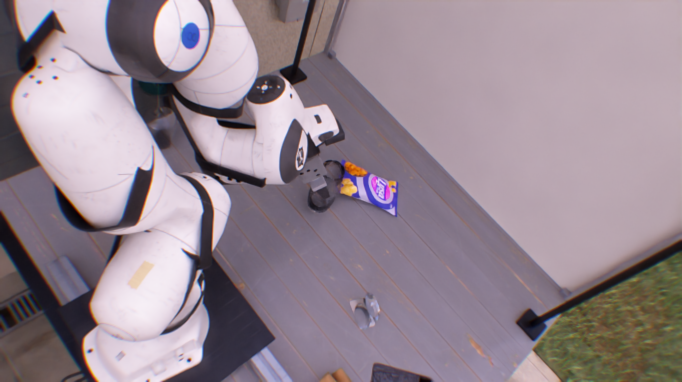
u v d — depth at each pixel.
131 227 0.550
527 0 1.025
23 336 1.691
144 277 0.600
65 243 1.024
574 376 2.199
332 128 0.925
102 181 0.490
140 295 0.593
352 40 1.463
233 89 0.618
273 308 1.074
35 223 1.028
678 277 2.704
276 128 0.795
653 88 0.928
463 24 1.163
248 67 0.616
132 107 0.505
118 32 0.411
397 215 1.298
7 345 1.664
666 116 0.935
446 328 1.164
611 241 1.144
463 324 1.182
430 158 1.440
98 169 0.480
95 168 0.478
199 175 0.705
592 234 1.172
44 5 0.438
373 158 1.379
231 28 0.567
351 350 1.072
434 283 1.220
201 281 0.779
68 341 0.933
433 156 1.441
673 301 2.600
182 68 0.454
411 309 1.165
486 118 1.241
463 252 1.294
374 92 1.498
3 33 1.273
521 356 1.179
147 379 0.887
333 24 1.461
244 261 1.112
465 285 1.242
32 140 0.455
